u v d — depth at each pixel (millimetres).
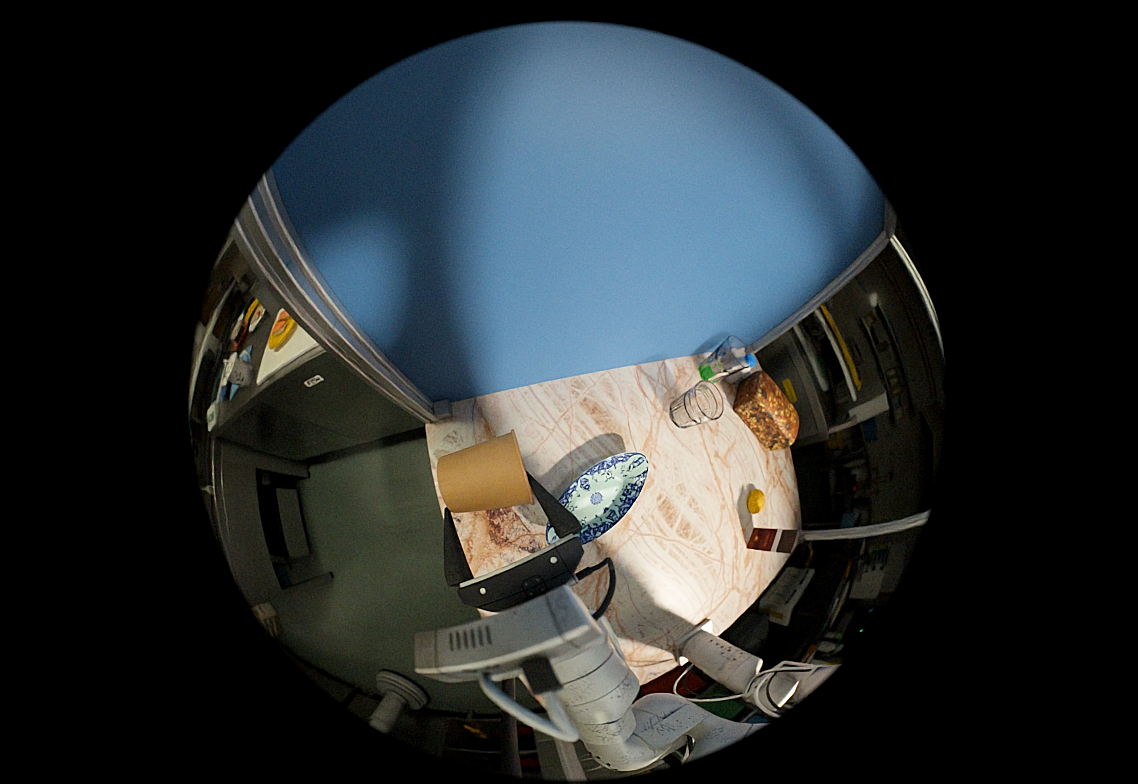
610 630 116
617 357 425
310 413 404
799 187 64
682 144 69
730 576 355
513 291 194
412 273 130
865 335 911
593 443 414
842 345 482
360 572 630
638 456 384
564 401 431
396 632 532
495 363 311
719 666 143
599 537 355
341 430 601
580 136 68
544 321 256
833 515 1291
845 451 1322
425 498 911
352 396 466
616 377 473
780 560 386
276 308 220
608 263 191
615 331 326
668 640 278
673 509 397
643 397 470
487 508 224
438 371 276
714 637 237
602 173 98
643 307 281
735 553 380
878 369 784
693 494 416
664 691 421
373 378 190
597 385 457
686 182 104
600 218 138
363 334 150
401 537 801
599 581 324
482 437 378
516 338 271
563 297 224
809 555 855
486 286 176
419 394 295
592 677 72
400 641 507
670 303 284
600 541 353
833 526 1225
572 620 58
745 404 467
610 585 120
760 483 463
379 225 79
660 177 101
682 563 357
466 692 426
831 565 451
